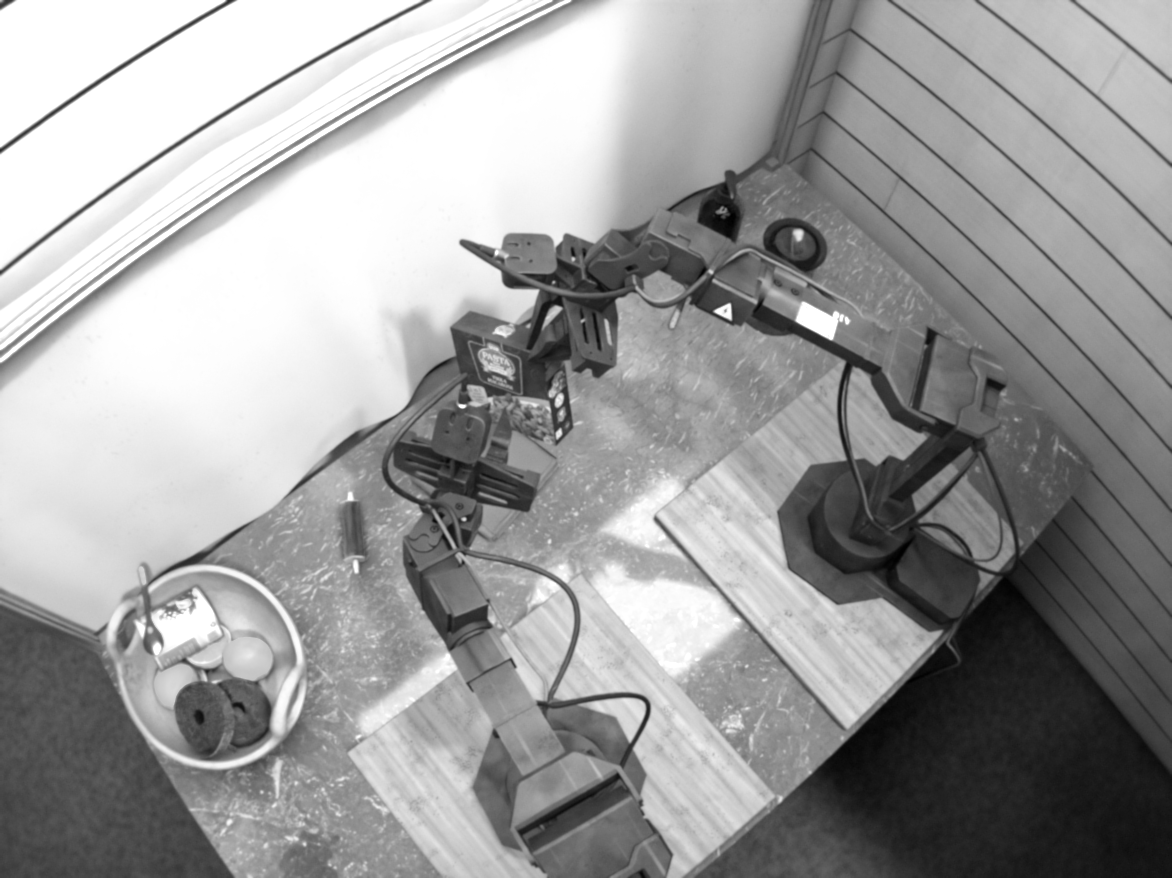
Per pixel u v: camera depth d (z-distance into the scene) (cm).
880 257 139.7
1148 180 105.4
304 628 113.8
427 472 88.6
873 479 108.1
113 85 59.0
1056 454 126.0
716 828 103.0
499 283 119.3
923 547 112.7
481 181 98.3
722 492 121.2
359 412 121.5
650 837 63.3
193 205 67.2
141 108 62.8
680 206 148.8
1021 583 195.6
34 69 52.3
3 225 60.3
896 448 124.3
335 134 78.0
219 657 106.0
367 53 76.3
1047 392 152.0
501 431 90.2
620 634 113.1
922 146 142.0
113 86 59.1
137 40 57.4
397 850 102.4
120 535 101.4
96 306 70.8
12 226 61.1
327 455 131.0
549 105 97.7
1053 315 139.4
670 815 103.7
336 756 107.0
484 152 94.6
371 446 124.6
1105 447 145.7
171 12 57.7
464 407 77.7
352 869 101.0
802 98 131.5
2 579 87.4
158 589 105.5
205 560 117.1
